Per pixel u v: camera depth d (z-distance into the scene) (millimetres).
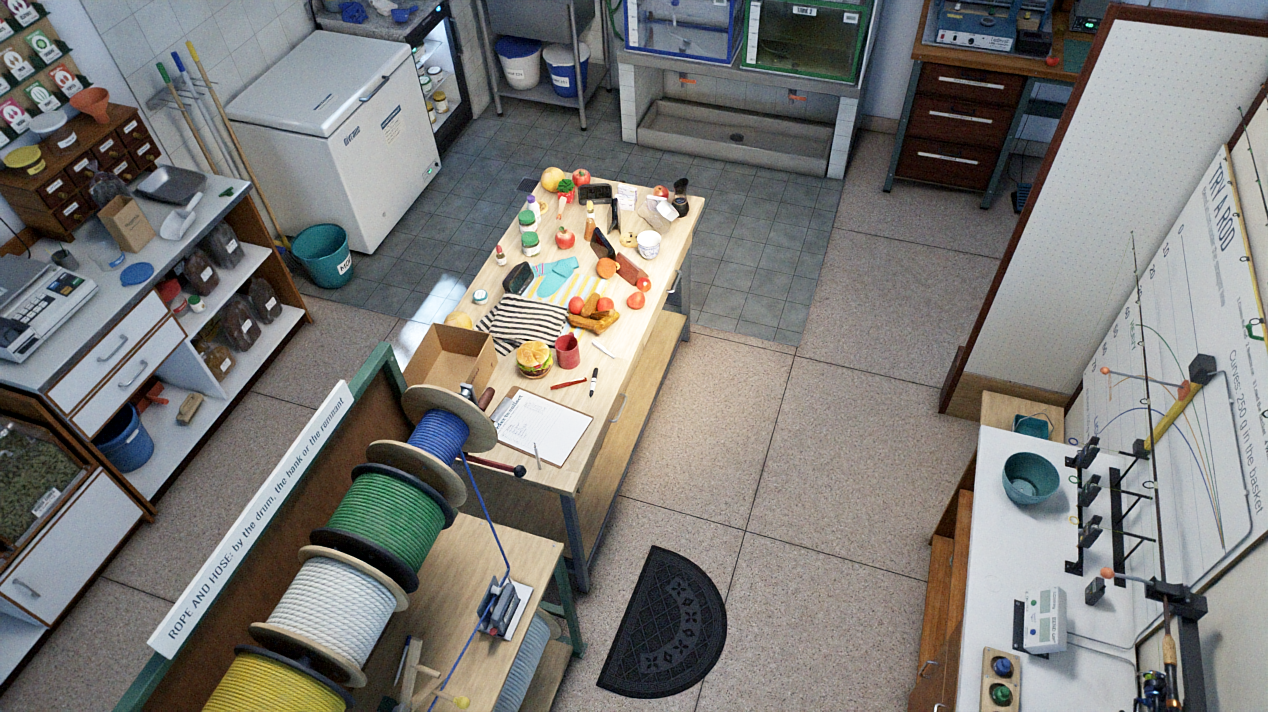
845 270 4330
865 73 4457
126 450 3387
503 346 2889
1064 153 2604
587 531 3138
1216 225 2323
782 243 4478
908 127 4393
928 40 4097
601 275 3073
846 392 3796
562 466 2557
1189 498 2096
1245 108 2330
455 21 4793
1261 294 2009
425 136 4688
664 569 3235
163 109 3726
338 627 1528
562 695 2932
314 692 1456
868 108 5068
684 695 2921
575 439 2618
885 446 3593
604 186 3355
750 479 3502
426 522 1709
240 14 4025
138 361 3176
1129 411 2648
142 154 3425
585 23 4918
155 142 3741
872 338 4010
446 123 5067
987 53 4023
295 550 1749
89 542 3129
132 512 3297
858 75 4440
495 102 5295
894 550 3267
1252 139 2262
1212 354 2158
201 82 3894
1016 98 4087
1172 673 1681
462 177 4948
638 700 2914
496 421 2669
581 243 3244
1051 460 2592
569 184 3351
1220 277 2219
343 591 1558
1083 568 2351
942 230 4517
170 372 3698
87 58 3339
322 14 4482
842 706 2881
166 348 3294
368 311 4228
